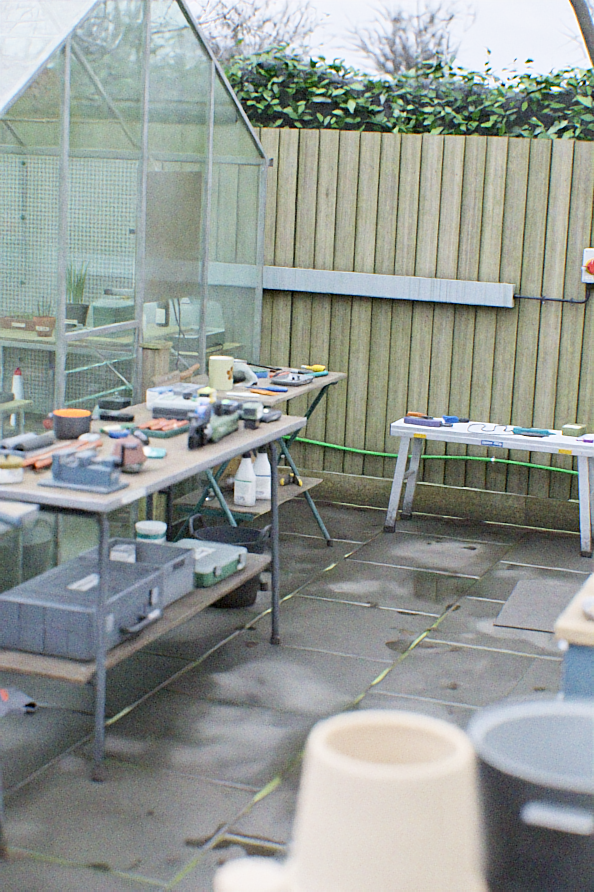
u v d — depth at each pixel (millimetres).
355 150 7400
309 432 7723
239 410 5321
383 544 6963
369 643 5561
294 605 5980
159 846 3888
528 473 7371
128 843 3896
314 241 7552
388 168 7363
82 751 4467
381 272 7459
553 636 5736
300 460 7756
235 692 5003
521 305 7252
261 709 4864
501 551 6932
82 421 4828
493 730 2067
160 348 5866
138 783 4263
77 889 3643
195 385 5962
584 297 7133
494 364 7344
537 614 5971
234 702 4925
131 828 3982
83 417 4827
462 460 7464
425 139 7282
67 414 4920
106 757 4431
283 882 1686
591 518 7124
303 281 7525
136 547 5089
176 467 4500
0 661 4290
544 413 7291
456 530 7279
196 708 4847
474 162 7215
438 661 5400
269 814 4102
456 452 7471
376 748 1954
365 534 7130
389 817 1771
